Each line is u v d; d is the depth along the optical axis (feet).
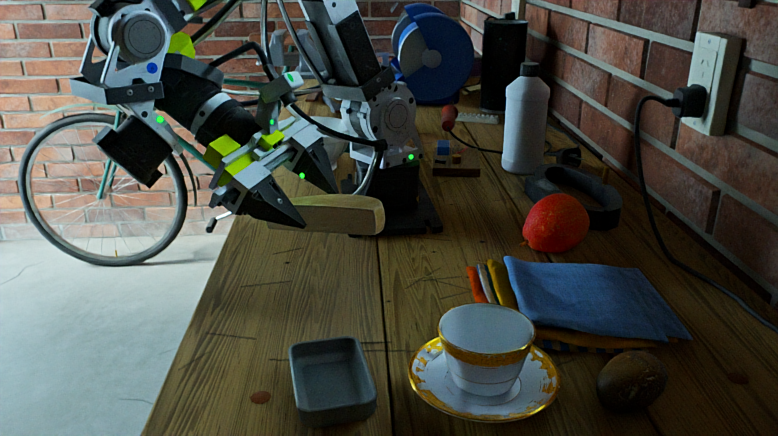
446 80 4.824
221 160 2.128
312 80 6.204
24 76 8.938
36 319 7.731
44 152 9.339
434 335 2.116
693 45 2.842
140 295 8.259
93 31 2.136
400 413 1.762
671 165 3.012
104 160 9.457
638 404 1.684
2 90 8.970
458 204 3.196
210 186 2.197
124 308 7.962
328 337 2.107
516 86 3.447
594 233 2.867
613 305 2.177
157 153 2.257
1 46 8.747
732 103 2.524
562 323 2.043
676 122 2.986
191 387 1.869
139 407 6.243
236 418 1.746
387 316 2.227
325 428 1.708
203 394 1.840
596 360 1.986
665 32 3.047
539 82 3.442
